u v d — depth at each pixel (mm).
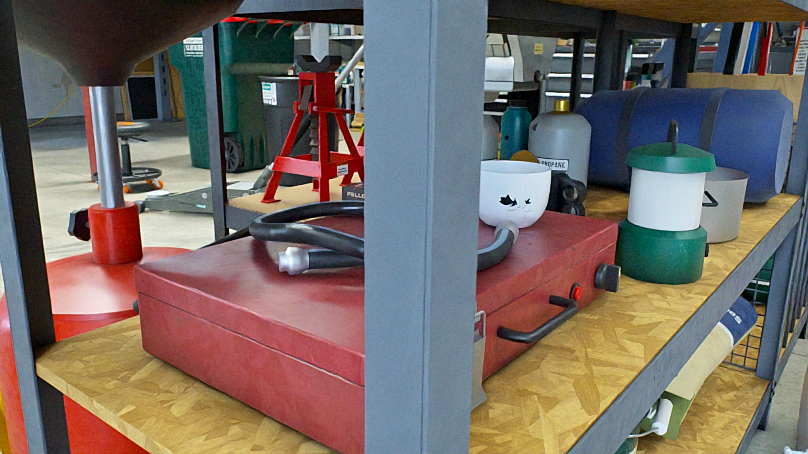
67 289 866
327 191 1289
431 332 281
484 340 511
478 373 515
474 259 300
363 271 570
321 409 447
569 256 650
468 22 265
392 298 289
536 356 609
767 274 1838
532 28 1882
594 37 2595
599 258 719
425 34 252
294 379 459
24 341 582
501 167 775
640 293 775
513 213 700
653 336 656
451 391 303
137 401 521
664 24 1905
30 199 592
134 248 938
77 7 715
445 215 274
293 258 545
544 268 606
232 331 498
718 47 3089
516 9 1217
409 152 268
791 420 1519
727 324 1294
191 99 4621
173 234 3013
